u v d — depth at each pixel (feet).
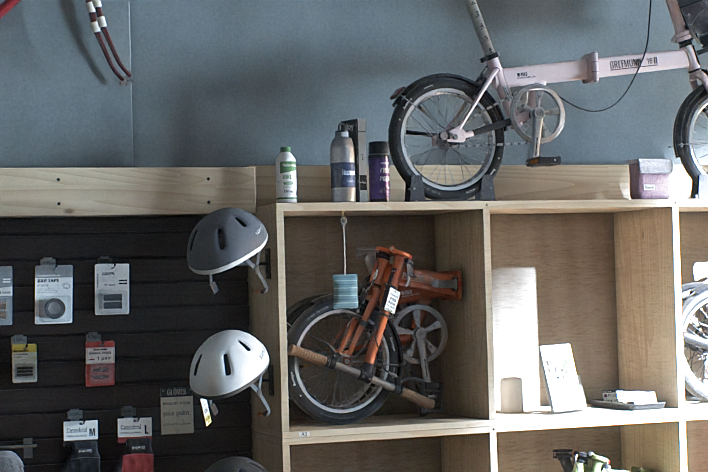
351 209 16.288
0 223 16.102
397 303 17.269
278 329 16.027
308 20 17.597
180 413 16.624
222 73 17.257
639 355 18.197
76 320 16.317
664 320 17.688
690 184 18.603
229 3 17.310
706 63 19.221
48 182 15.952
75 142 16.450
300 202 17.047
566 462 17.791
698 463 18.950
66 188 16.008
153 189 16.296
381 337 16.629
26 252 16.177
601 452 18.538
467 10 18.223
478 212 16.871
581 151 18.633
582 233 18.556
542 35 18.521
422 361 17.128
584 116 18.662
